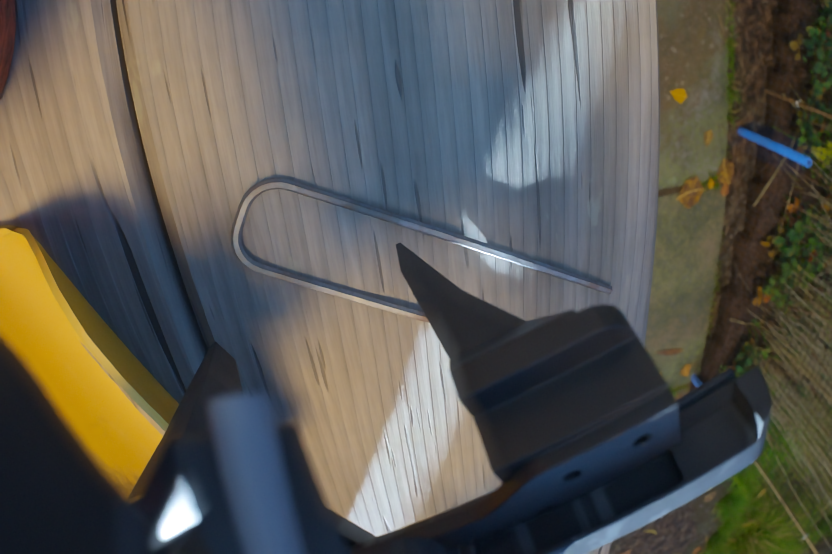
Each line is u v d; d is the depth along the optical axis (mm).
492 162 199
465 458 263
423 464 259
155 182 179
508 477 83
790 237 1157
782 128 1128
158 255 190
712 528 2023
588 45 187
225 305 201
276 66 168
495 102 189
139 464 215
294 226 193
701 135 1152
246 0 156
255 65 166
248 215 188
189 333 207
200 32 157
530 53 184
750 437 83
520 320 110
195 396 146
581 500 94
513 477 82
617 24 184
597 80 193
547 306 233
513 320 111
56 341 189
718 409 90
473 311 119
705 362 1461
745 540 2193
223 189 182
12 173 159
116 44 155
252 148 178
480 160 198
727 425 87
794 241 1173
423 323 224
